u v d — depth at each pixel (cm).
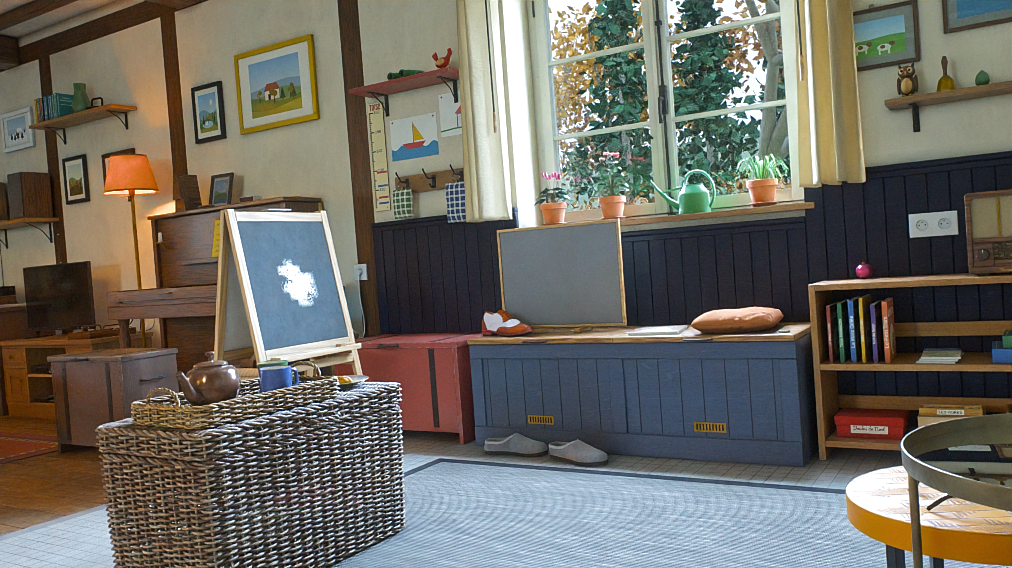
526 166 398.7
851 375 314.6
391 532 241.2
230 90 487.6
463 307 406.6
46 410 523.1
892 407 305.5
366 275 439.8
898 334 303.0
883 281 278.3
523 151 397.0
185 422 194.3
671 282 349.9
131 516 202.6
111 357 378.3
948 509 129.6
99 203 561.4
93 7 549.3
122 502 204.9
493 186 377.5
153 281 535.8
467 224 402.5
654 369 312.1
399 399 246.1
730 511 241.5
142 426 202.4
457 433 384.4
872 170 305.5
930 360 273.9
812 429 298.8
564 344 330.6
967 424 133.7
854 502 137.0
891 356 285.3
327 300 355.4
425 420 369.7
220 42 489.7
